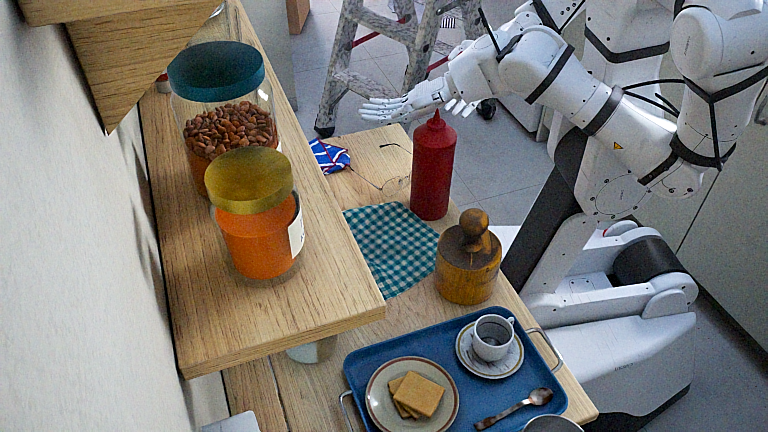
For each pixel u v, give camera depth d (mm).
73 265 229
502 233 1655
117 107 380
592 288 1564
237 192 427
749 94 787
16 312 159
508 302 1019
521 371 918
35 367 162
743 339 1851
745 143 1595
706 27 719
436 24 2116
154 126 655
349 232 538
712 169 1723
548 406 876
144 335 343
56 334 187
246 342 452
